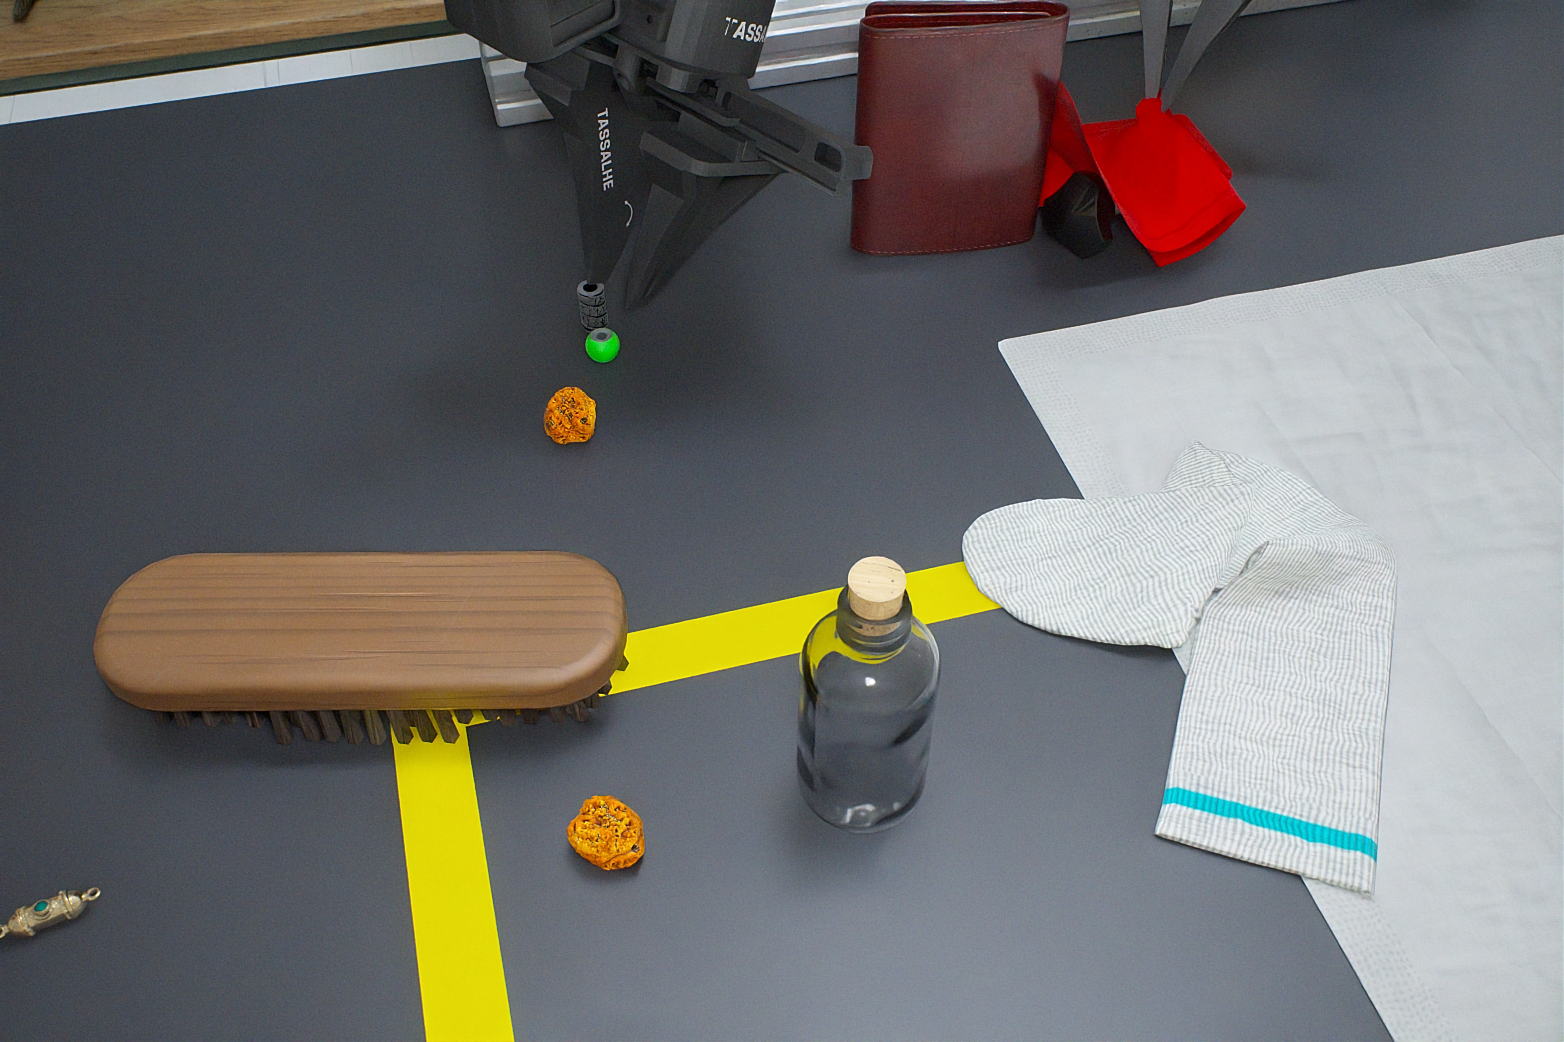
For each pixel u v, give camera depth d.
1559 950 0.394
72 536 0.500
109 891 0.407
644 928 0.400
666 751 0.440
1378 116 0.684
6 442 0.532
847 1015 0.383
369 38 1.285
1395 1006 0.384
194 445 0.531
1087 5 0.716
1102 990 0.388
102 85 0.708
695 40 0.475
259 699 0.417
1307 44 0.730
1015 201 0.596
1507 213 0.631
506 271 0.602
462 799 0.428
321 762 0.437
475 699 0.418
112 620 0.428
